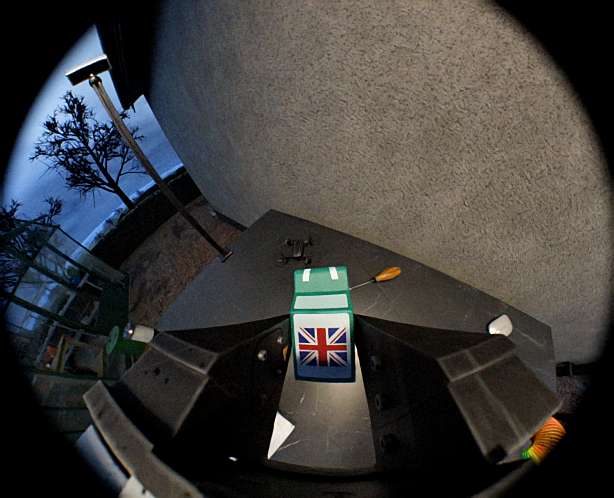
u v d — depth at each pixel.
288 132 0.392
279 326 0.063
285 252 0.465
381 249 0.413
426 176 0.262
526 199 0.110
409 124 0.204
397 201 0.365
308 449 0.133
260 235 0.545
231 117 0.443
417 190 0.302
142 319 1.117
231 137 0.550
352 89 0.207
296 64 0.200
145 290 1.438
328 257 0.425
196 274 1.484
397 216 0.401
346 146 0.334
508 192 0.138
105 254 1.735
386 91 0.177
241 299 0.372
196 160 1.028
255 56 0.202
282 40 0.151
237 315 0.341
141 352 0.816
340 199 0.500
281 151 0.475
